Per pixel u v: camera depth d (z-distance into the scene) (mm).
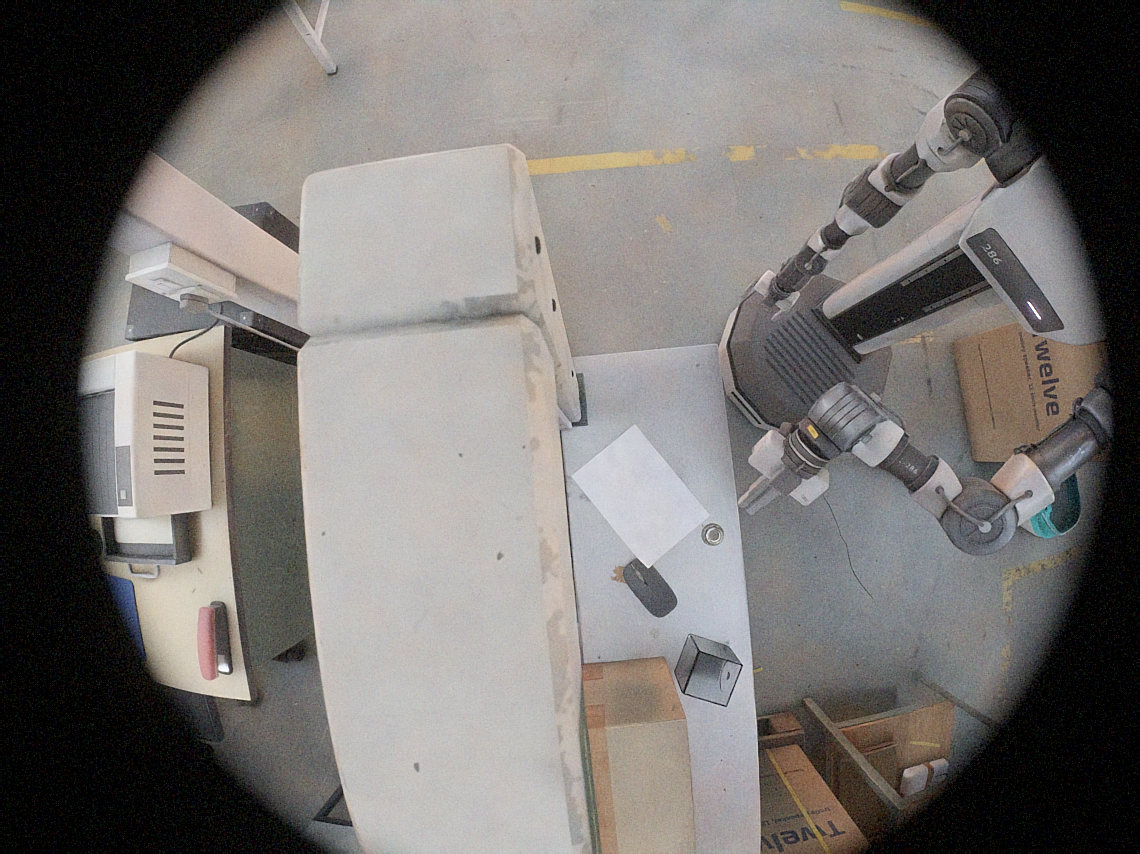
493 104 1681
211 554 780
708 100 1686
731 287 1614
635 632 773
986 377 1452
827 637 1500
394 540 156
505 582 155
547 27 1718
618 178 1652
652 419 807
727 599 778
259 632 856
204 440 781
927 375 1587
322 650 152
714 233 1633
